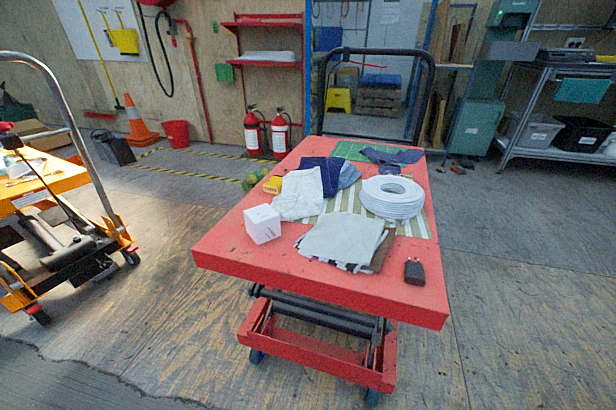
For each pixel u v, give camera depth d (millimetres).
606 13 2143
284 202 695
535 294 1246
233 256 551
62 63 2895
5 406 841
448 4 1892
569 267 1398
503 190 2110
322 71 1178
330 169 769
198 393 882
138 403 853
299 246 574
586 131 2069
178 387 896
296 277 511
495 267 1391
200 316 1125
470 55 2521
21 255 1419
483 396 886
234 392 886
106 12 2444
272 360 975
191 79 2599
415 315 468
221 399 868
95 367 947
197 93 2660
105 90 2939
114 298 1196
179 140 2742
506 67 2499
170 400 861
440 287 490
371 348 782
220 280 1292
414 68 4241
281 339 891
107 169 2341
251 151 2593
